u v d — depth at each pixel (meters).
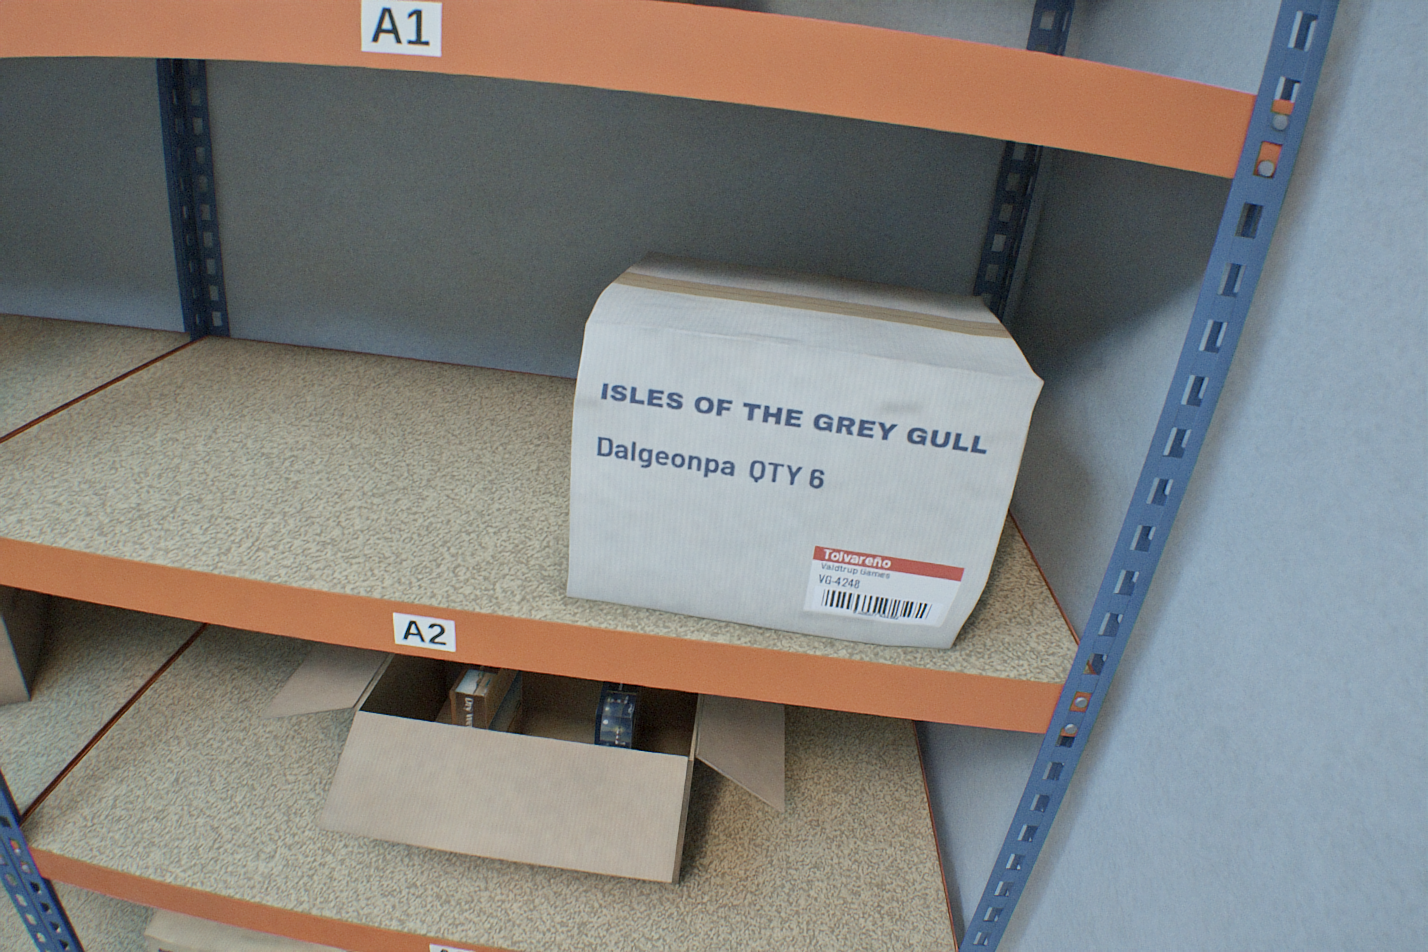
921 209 1.052
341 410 0.970
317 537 0.721
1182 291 0.664
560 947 0.846
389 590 0.665
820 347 0.578
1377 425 0.427
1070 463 0.858
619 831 0.798
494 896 0.891
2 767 0.923
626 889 0.921
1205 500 0.597
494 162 1.054
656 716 1.148
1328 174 0.486
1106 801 0.681
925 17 0.957
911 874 0.982
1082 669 0.641
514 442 0.945
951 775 1.119
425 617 0.656
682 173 1.049
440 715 1.127
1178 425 0.553
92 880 0.846
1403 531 0.399
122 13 0.475
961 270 1.081
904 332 0.643
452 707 0.928
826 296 0.723
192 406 0.934
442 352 1.167
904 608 0.657
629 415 0.612
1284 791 0.462
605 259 1.100
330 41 0.480
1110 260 0.814
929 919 0.926
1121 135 0.480
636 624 0.663
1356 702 0.415
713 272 0.765
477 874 0.913
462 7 0.470
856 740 1.183
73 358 1.025
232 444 0.860
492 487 0.842
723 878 0.950
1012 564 0.820
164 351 1.080
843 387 0.585
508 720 1.022
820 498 0.622
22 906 0.886
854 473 0.611
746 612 0.672
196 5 0.472
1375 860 0.380
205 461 0.820
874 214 1.057
